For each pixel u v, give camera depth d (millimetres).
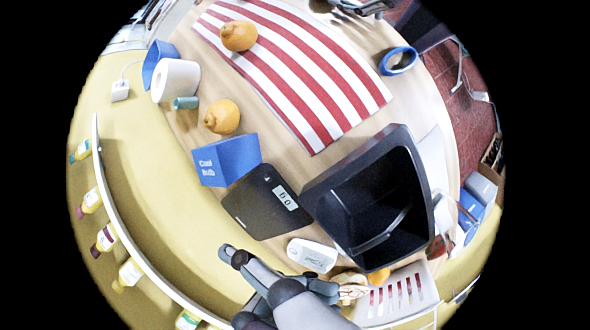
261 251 394
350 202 250
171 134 339
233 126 228
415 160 100
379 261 180
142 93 256
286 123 229
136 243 136
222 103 200
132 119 214
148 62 186
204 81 240
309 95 198
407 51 95
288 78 195
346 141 213
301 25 140
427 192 103
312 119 214
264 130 250
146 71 201
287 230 314
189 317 96
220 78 228
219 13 139
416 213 164
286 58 179
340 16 109
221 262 280
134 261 88
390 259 164
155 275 98
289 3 114
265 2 117
